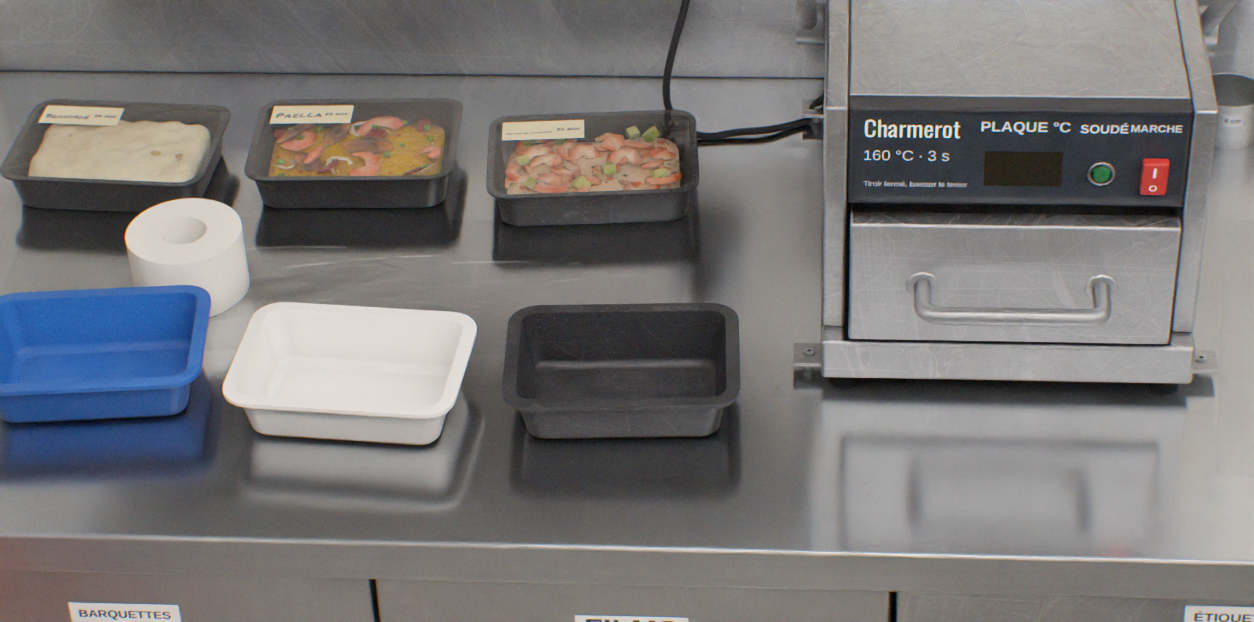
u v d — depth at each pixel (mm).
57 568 2125
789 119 2549
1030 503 2096
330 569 2104
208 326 2316
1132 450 2143
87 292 2277
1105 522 2075
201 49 2635
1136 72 2102
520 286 2348
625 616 2136
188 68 2649
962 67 2116
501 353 2272
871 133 2087
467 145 2531
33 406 2198
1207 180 2091
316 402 2146
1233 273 2328
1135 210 2163
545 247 2394
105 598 2165
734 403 2207
